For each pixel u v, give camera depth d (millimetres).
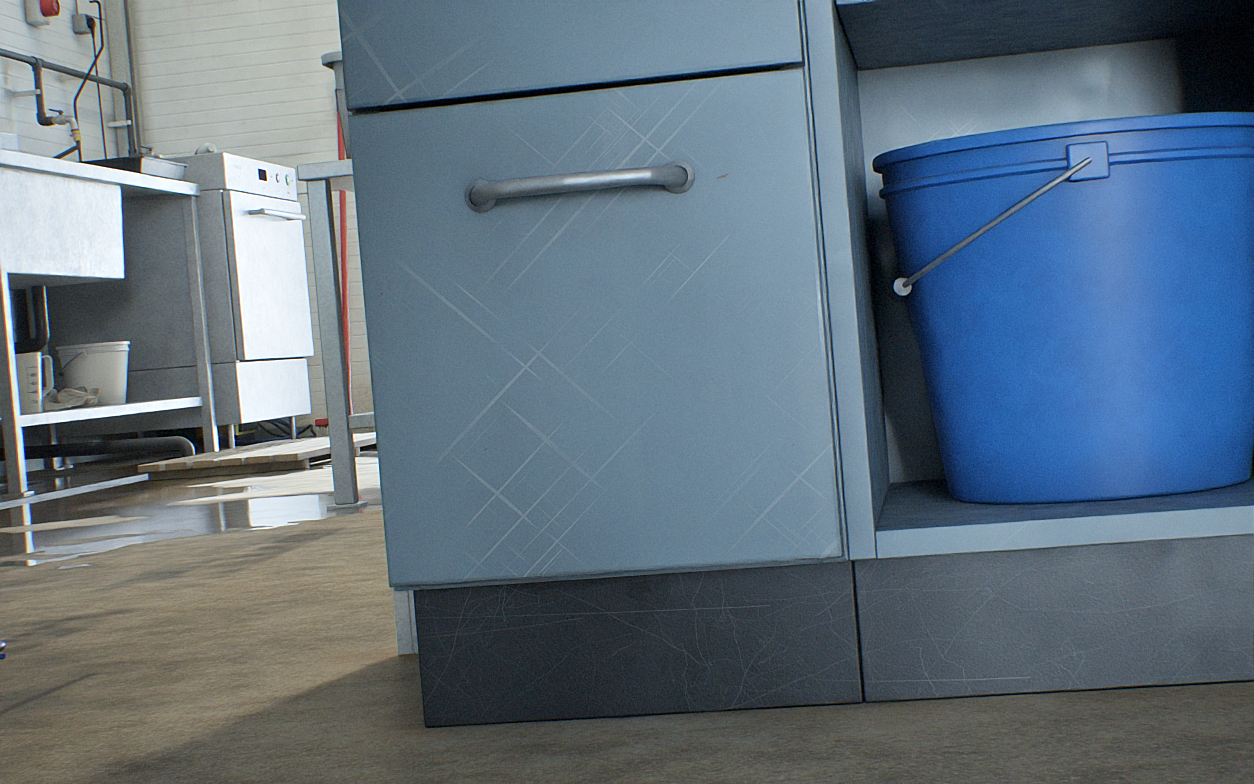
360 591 2287
